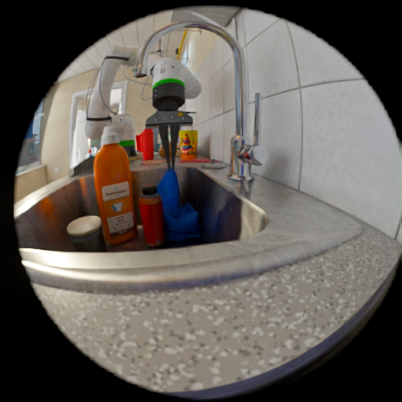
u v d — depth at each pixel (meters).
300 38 0.173
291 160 0.300
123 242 0.439
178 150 0.927
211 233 0.376
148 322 0.064
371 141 0.133
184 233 0.463
